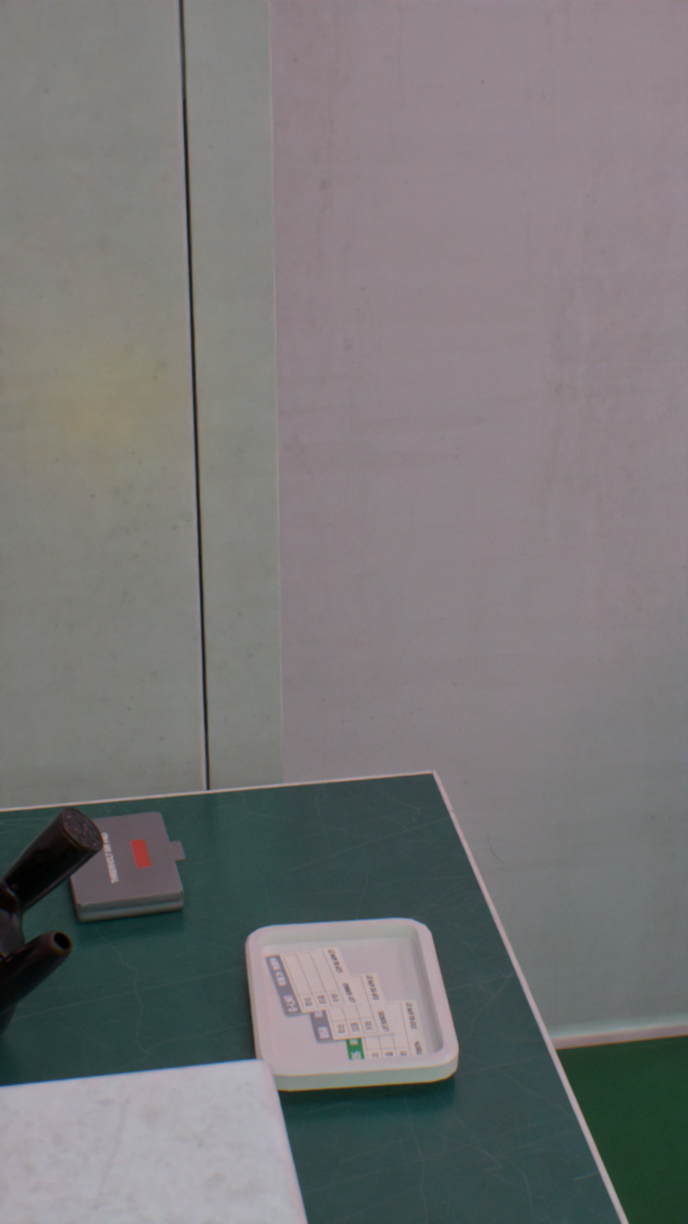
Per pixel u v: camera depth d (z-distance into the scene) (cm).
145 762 137.5
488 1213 99.7
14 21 116.9
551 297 198.4
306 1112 106.3
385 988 114.1
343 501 203.5
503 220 194.5
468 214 193.7
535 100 190.3
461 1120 105.7
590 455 205.8
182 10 118.9
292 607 207.3
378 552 206.4
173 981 116.2
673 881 228.5
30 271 122.9
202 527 131.6
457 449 203.3
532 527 208.0
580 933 229.4
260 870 126.2
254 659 136.0
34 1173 51.3
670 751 221.6
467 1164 102.8
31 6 116.7
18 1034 112.1
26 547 129.9
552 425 203.9
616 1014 234.7
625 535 210.1
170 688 135.6
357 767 216.1
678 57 190.9
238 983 116.1
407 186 191.7
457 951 118.7
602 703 217.7
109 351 125.6
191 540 131.6
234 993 115.2
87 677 134.3
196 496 133.0
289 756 214.2
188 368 126.9
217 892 124.1
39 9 116.9
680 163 195.0
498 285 197.0
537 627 212.8
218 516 131.4
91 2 117.2
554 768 220.1
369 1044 109.7
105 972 117.0
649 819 224.7
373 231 192.9
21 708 134.4
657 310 200.7
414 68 187.3
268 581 133.9
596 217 195.9
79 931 120.5
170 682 135.4
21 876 110.2
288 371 197.1
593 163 193.7
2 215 121.2
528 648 213.6
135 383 126.7
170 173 121.8
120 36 118.2
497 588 210.2
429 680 213.3
